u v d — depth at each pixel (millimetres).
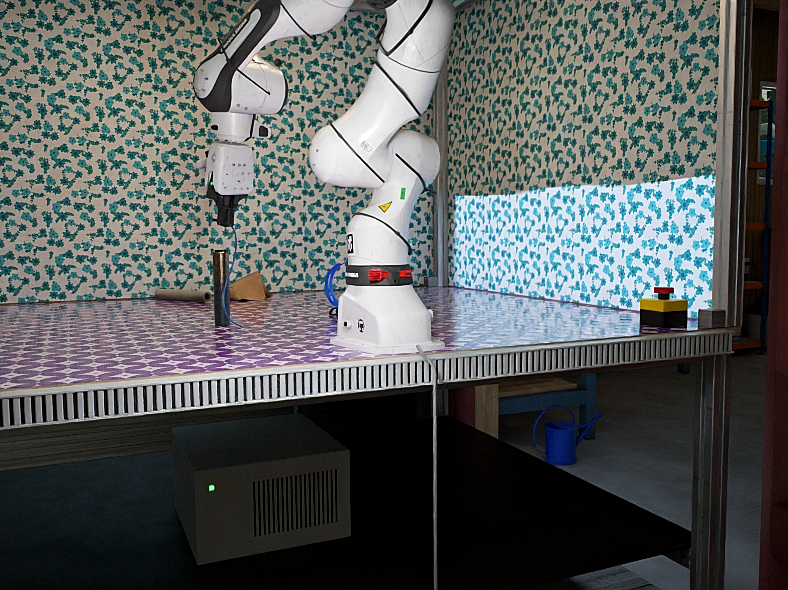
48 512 1757
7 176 2067
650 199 1696
